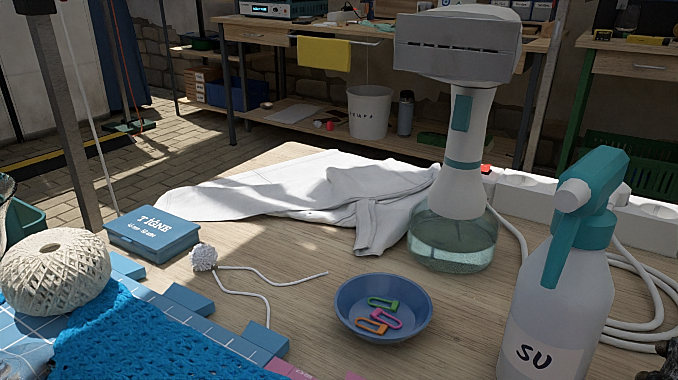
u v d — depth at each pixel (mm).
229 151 2817
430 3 2397
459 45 345
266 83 3248
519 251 523
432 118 2894
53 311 380
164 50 3987
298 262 499
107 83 3300
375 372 364
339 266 493
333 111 2932
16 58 2498
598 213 273
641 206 546
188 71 3320
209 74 3300
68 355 355
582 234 273
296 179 687
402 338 370
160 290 453
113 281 436
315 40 2177
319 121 2646
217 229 559
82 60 2789
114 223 527
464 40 342
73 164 1010
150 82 4261
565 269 284
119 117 3424
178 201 608
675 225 500
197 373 342
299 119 2759
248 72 3562
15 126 2587
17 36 2475
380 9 2632
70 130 983
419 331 377
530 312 303
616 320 412
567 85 2405
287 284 461
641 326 406
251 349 367
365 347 388
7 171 2403
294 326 410
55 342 366
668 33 1844
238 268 485
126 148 2841
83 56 2789
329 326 411
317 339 396
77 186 1041
